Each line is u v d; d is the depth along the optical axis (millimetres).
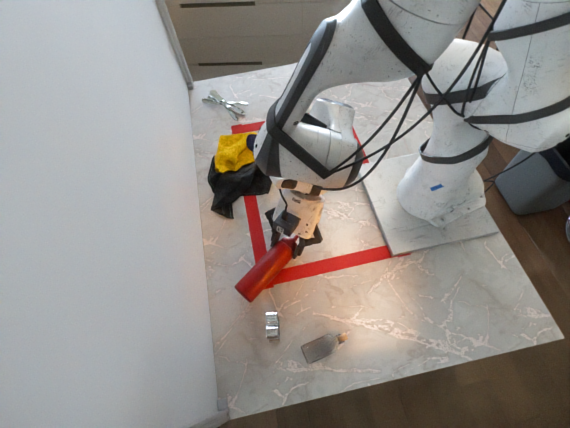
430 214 765
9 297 199
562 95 436
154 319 411
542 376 1304
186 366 495
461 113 529
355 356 666
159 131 620
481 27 2416
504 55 424
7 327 193
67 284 256
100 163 354
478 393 1286
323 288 737
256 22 1683
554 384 1289
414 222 788
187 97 1038
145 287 404
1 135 220
